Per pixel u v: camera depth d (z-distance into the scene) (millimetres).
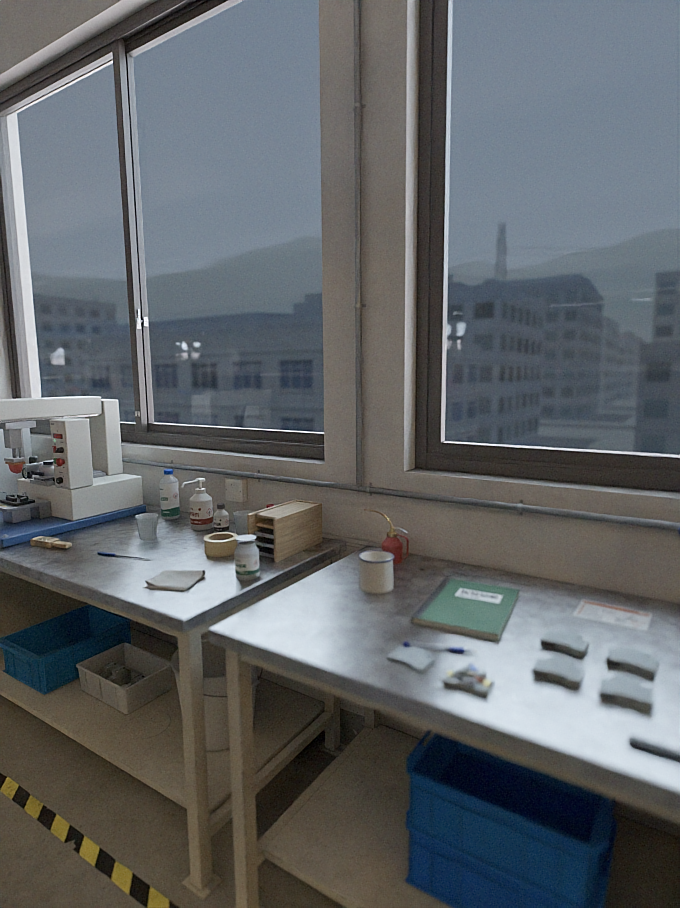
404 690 952
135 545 1793
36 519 2020
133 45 2280
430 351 1683
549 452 1527
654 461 1389
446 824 1155
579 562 1441
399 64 1540
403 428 1675
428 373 1700
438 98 1574
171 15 2136
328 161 1703
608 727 847
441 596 1318
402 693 943
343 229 1704
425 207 1628
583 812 1236
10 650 2027
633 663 1001
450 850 1148
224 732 1659
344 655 1073
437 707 905
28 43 2467
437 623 1184
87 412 2143
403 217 1590
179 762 1621
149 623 1368
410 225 1614
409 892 1207
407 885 1223
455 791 1126
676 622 1202
